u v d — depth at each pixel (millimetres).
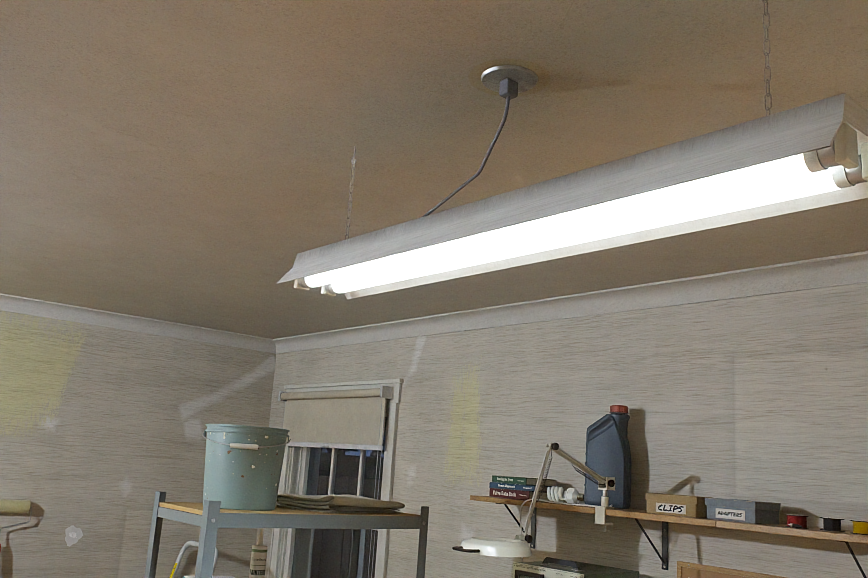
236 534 4806
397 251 1499
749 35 1298
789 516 2315
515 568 2796
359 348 4433
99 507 4330
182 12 1344
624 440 2900
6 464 4071
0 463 4054
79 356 4357
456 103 1611
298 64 1495
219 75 1560
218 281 3444
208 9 1329
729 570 2595
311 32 1379
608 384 3114
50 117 1818
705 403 2787
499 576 3354
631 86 1492
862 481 2358
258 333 4843
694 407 2816
